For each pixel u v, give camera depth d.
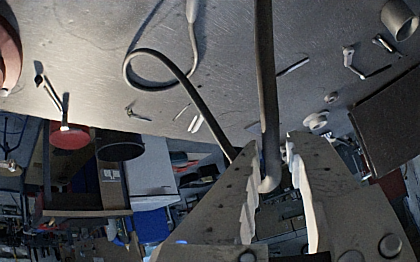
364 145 0.629
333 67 0.433
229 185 0.083
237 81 0.399
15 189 3.213
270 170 0.097
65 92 0.300
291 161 0.094
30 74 0.244
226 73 0.370
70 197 1.410
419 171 1.510
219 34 0.289
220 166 4.744
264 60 0.083
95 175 2.405
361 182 6.119
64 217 1.258
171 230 8.469
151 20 0.241
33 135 1.947
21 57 0.206
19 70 0.215
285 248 7.497
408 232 2.659
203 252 0.051
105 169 1.613
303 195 0.088
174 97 0.394
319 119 0.647
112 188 1.625
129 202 1.689
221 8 0.250
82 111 0.354
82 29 0.220
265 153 0.094
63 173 2.436
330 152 0.081
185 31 0.270
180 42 0.285
